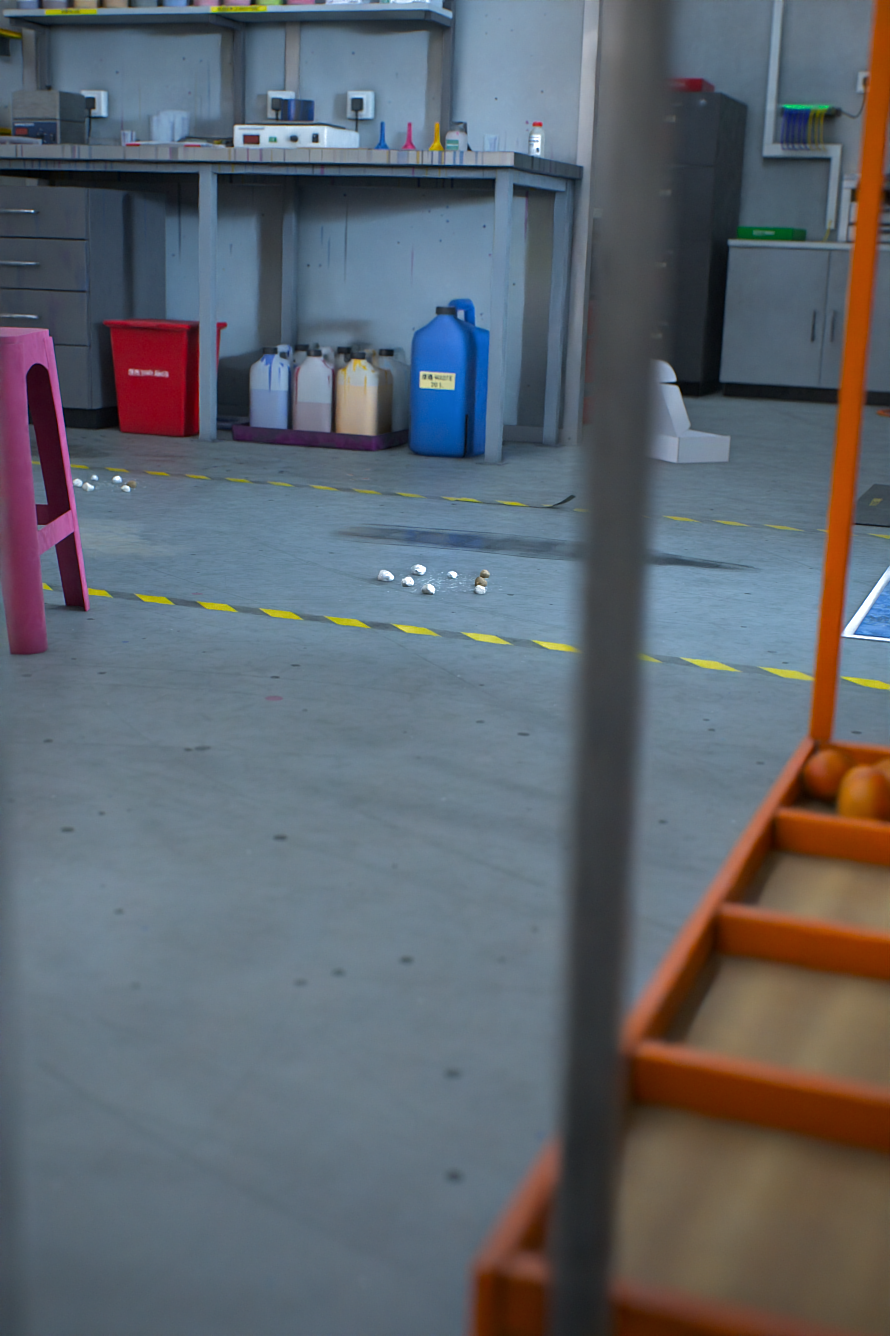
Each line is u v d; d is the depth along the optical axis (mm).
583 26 5247
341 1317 975
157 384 5333
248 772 1977
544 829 1817
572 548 3575
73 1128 1172
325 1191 1105
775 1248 784
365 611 2879
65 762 1990
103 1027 1324
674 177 7454
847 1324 729
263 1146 1157
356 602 2950
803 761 1453
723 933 1111
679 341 7601
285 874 1660
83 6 5557
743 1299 744
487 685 2415
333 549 3462
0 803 592
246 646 2598
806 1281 759
